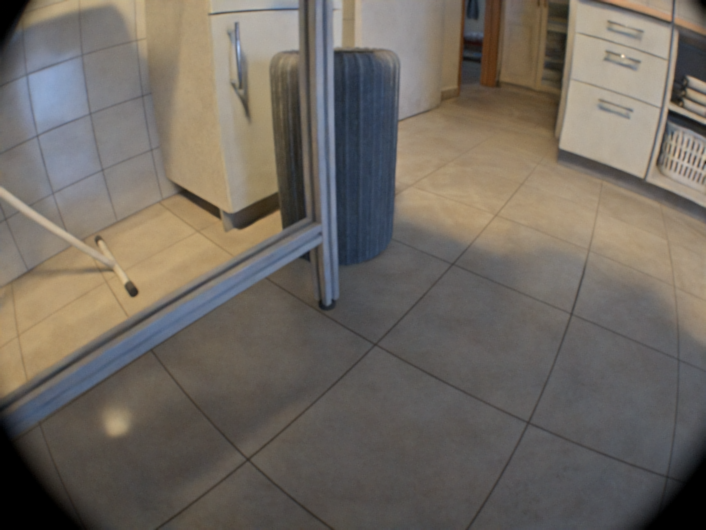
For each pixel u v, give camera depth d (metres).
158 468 0.422
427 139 1.779
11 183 0.693
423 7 1.860
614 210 1.192
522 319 0.735
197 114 0.863
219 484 0.421
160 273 0.850
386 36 1.685
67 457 0.382
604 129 1.288
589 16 1.096
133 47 0.891
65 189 0.871
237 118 0.849
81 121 0.845
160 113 1.023
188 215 1.110
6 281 0.737
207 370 0.611
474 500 0.408
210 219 1.087
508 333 0.702
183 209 1.145
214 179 0.938
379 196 0.839
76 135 0.847
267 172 0.997
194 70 0.792
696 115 0.983
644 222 1.118
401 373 0.627
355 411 0.558
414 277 0.864
